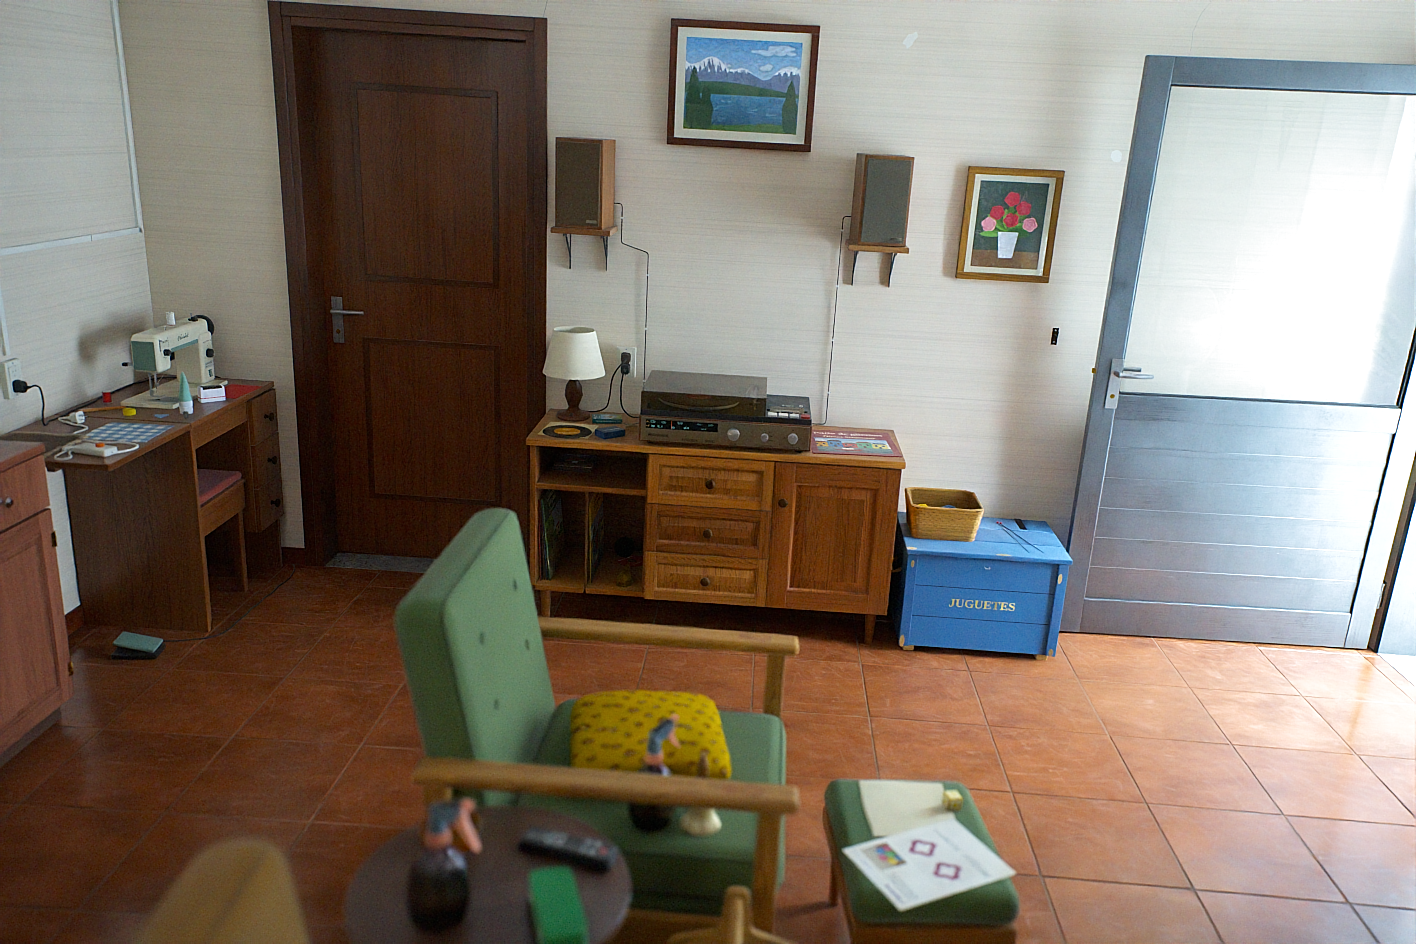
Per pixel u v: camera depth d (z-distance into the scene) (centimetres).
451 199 431.9
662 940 226.0
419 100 421.8
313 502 454.7
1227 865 303.6
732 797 213.6
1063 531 443.2
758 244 416.1
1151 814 324.5
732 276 420.0
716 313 424.4
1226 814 326.5
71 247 383.8
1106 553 429.2
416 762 329.2
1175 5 386.0
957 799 260.4
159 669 374.7
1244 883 296.8
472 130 423.9
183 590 397.5
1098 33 389.6
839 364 427.9
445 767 218.2
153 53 407.2
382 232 436.9
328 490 461.6
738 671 393.3
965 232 408.9
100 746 330.0
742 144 403.7
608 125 406.3
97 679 366.7
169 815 300.4
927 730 361.7
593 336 414.8
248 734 339.5
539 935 175.4
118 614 401.4
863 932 234.4
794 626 430.6
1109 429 413.5
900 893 232.5
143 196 422.3
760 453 393.8
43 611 324.9
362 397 457.0
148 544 392.9
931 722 366.8
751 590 410.3
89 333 396.5
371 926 179.3
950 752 349.7
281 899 142.7
